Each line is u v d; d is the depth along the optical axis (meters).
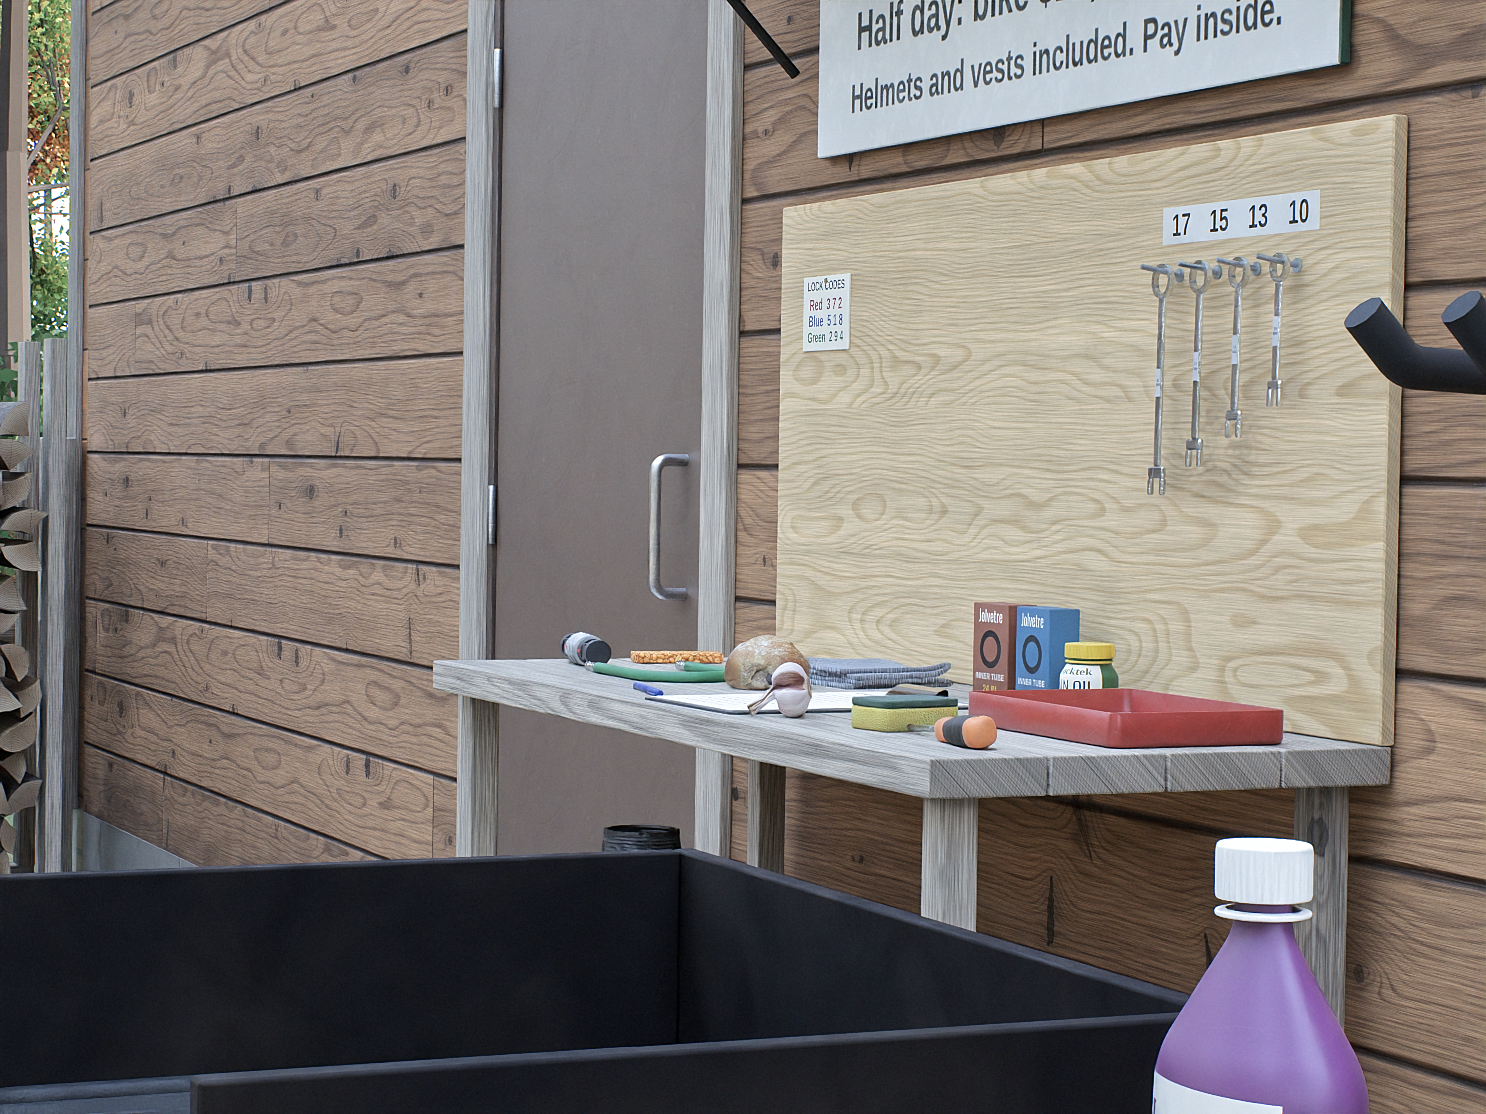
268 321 6.877
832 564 4.300
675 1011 1.581
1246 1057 0.913
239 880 1.489
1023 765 3.008
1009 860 3.898
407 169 6.020
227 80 7.185
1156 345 3.553
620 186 5.060
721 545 4.639
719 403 4.648
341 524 6.392
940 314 4.020
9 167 36.967
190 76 7.482
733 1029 1.522
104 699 8.253
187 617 7.491
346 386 6.365
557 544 5.307
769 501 4.537
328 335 6.477
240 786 7.066
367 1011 1.516
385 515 6.134
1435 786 3.124
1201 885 3.506
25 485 7.850
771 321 4.533
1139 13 3.596
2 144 37.008
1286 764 3.127
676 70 4.856
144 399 7.877
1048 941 3.811
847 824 4.305
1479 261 3.064
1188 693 3.490
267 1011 1.496
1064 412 3.737
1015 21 3.856
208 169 7.332
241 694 7.062
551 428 5.334
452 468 5.780
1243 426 3.394
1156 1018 1.125
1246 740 3.155
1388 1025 3.193
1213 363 3.447
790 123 4.478
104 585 8.258
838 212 4.287
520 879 1.545
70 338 8.548
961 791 2.982
